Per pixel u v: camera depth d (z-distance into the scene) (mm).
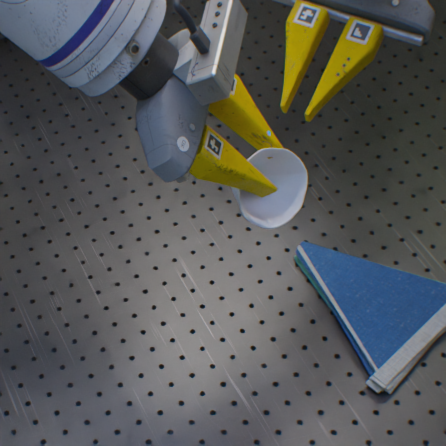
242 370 884
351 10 711
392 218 979
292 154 707
